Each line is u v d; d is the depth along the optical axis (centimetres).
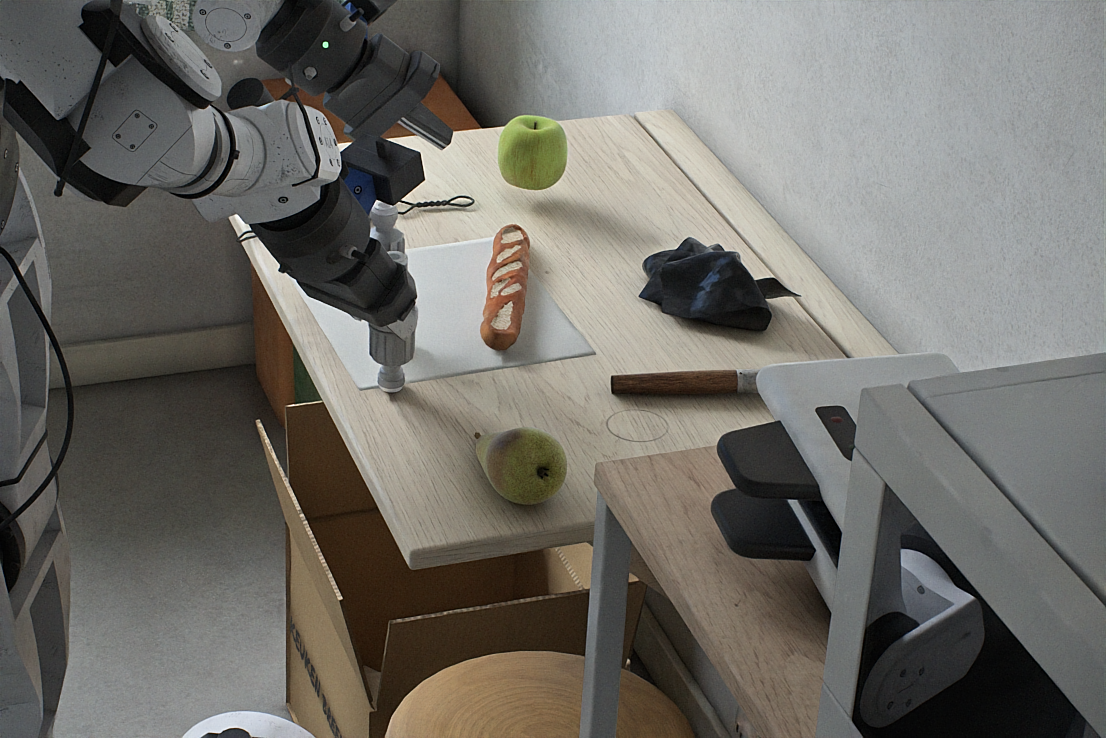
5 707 235.2
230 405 370.7
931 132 229.0
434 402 228.8
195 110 179.8
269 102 206.1
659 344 240.2
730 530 181.7
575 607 262.2
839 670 159.5
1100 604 132.2
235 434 363.6
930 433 146.8
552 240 258.4
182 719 305.2
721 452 181.6
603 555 198.1
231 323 378.3
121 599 326.4
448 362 235.3
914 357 192.2
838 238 250.9
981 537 138.7
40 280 222.9
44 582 238.9
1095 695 128.9
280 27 233.0
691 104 283.8
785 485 177.6
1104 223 202.4
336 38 233.9
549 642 265.4
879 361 191.4
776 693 171.3
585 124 284.2
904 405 149.5
